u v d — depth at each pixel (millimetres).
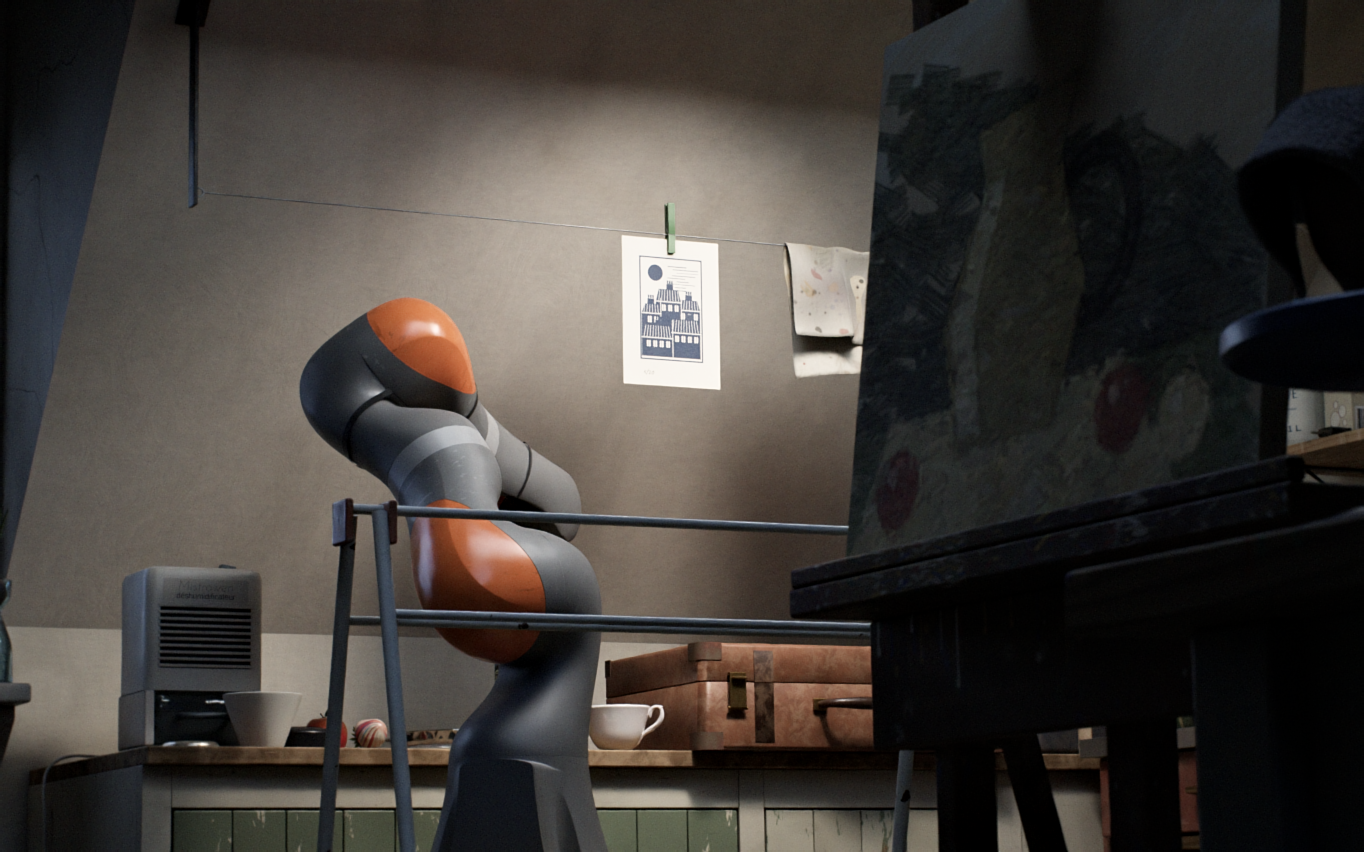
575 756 3785
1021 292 1955
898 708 2115
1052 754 4654
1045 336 1920
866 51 4555
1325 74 4887
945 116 2084
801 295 4457
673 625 2990
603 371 4709
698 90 4489
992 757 2142
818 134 4607
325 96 4278
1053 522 1845
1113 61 1904
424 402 4101
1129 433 1817
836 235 4723
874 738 2142
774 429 4891
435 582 3772
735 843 4415
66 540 4534
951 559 1945
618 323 4669
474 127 4390
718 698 4385
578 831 3747
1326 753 1333
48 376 4387
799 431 4912
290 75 4241
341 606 2906
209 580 4310
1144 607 1367
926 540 1976
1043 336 1922
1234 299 1744
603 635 5003
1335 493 1656
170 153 4242
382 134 4344
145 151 4227
